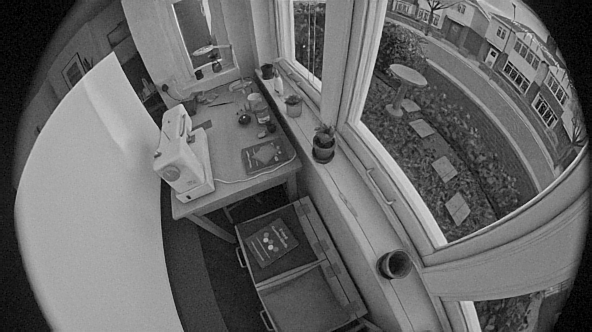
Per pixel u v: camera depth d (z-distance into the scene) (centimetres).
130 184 50.5
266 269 80.1
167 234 111.4
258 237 85.9
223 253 128.6
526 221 11.9
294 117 79.2
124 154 49.3
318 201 95.5
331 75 53.6
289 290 68.6
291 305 63.8
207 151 80.8
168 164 49.2
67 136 16.9
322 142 60.0
